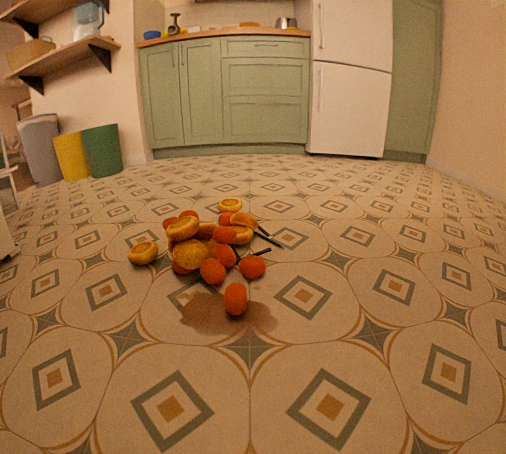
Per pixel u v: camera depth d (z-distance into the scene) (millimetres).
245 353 280
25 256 454
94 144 1075
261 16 1429
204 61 1196
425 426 152
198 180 1010
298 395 221
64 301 335
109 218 669
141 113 1326
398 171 1244
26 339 240
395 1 909
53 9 735
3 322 253
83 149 1174
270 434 180
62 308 319
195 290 392
